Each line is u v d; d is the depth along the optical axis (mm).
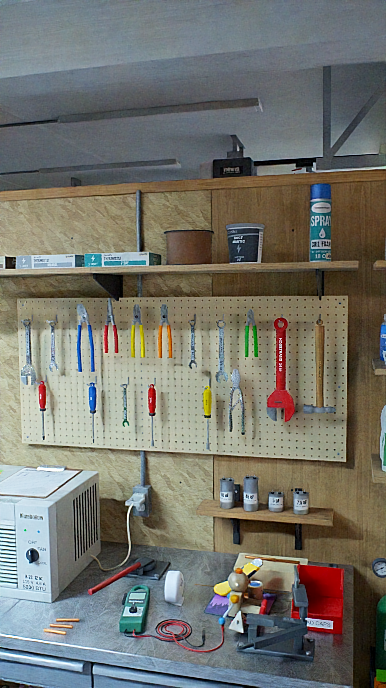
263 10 1984
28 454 2398
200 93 3240
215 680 1581
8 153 4559
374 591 2102
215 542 2233
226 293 2145
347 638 1658
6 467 2267
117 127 3887
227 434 2160
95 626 1734
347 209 2019
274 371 2099
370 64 2840
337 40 1936
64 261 2030
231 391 2102
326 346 2048
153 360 2207
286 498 2153
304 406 2035
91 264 2000
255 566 1879
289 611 1805
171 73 2217
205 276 2159
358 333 2043
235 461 2188
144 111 3483
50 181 5715
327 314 2064
